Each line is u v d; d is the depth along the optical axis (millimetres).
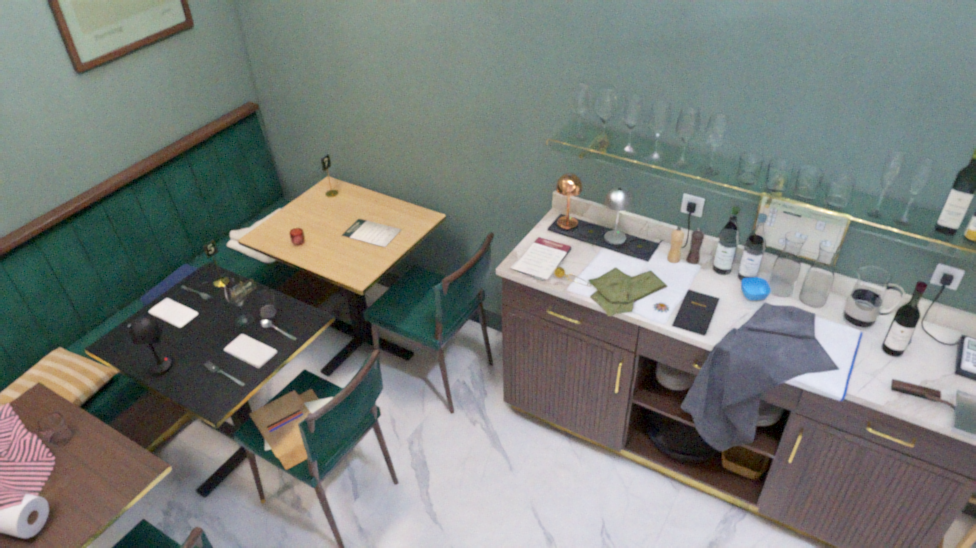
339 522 3054
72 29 2913
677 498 3104
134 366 2758
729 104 2556
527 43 2847
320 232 3417
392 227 3429
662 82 2642
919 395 2318
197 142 3568
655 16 2517
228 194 3840
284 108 3840
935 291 2539
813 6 2235
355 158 3767
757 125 2545
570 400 3148
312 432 2488
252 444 2799
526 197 3302
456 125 3279
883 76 2241
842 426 2459
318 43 3441
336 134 3740
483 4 2851
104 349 2834
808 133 2466
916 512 2494
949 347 2493
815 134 2455
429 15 3016
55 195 3085
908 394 2332
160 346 2840
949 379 2379
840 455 2534
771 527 2982
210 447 3376
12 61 2762
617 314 2690
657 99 2691
